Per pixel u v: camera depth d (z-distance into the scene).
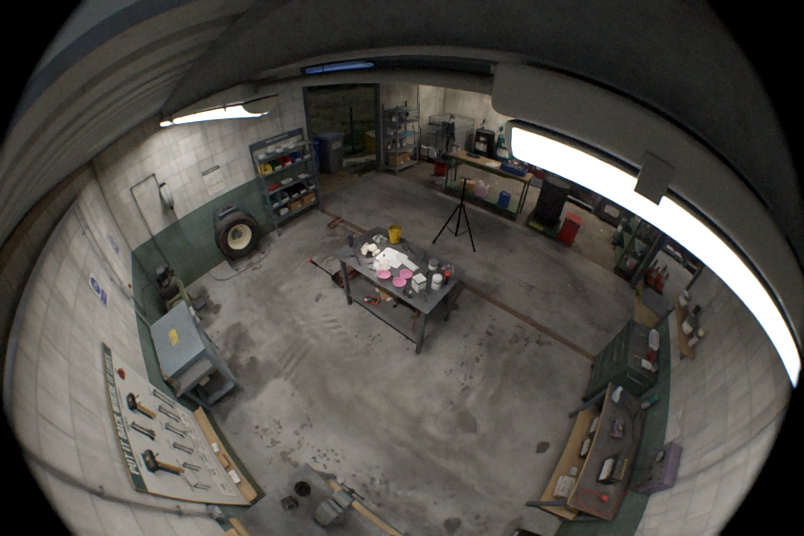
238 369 2.592
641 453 1.058
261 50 0.341
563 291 3.528
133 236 2.414
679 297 1.426
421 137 7.130
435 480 1.853
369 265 2.667
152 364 1.516
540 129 0.137
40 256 0.343
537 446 1.989
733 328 0.596
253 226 3.760
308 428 2.196
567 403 2.284
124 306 1.509
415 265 2.669
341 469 1.920
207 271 3.486
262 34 0.312
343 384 2.574
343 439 2.142
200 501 0.750
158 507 0.417
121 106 0.389
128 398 0.809
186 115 0.717
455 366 2.735
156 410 1.079
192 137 2.590
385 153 6.323
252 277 3.703
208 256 3.695
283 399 2.398
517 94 0.127
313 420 2.263
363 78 0.232
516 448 2.011
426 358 2.815
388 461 1.999
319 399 2.434
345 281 3.048
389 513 1.621
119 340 1.123
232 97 0.365
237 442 1.972
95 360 0.690
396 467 1.956
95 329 0.833
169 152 2.407
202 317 3.062
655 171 0.090
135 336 1.462
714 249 0.076
